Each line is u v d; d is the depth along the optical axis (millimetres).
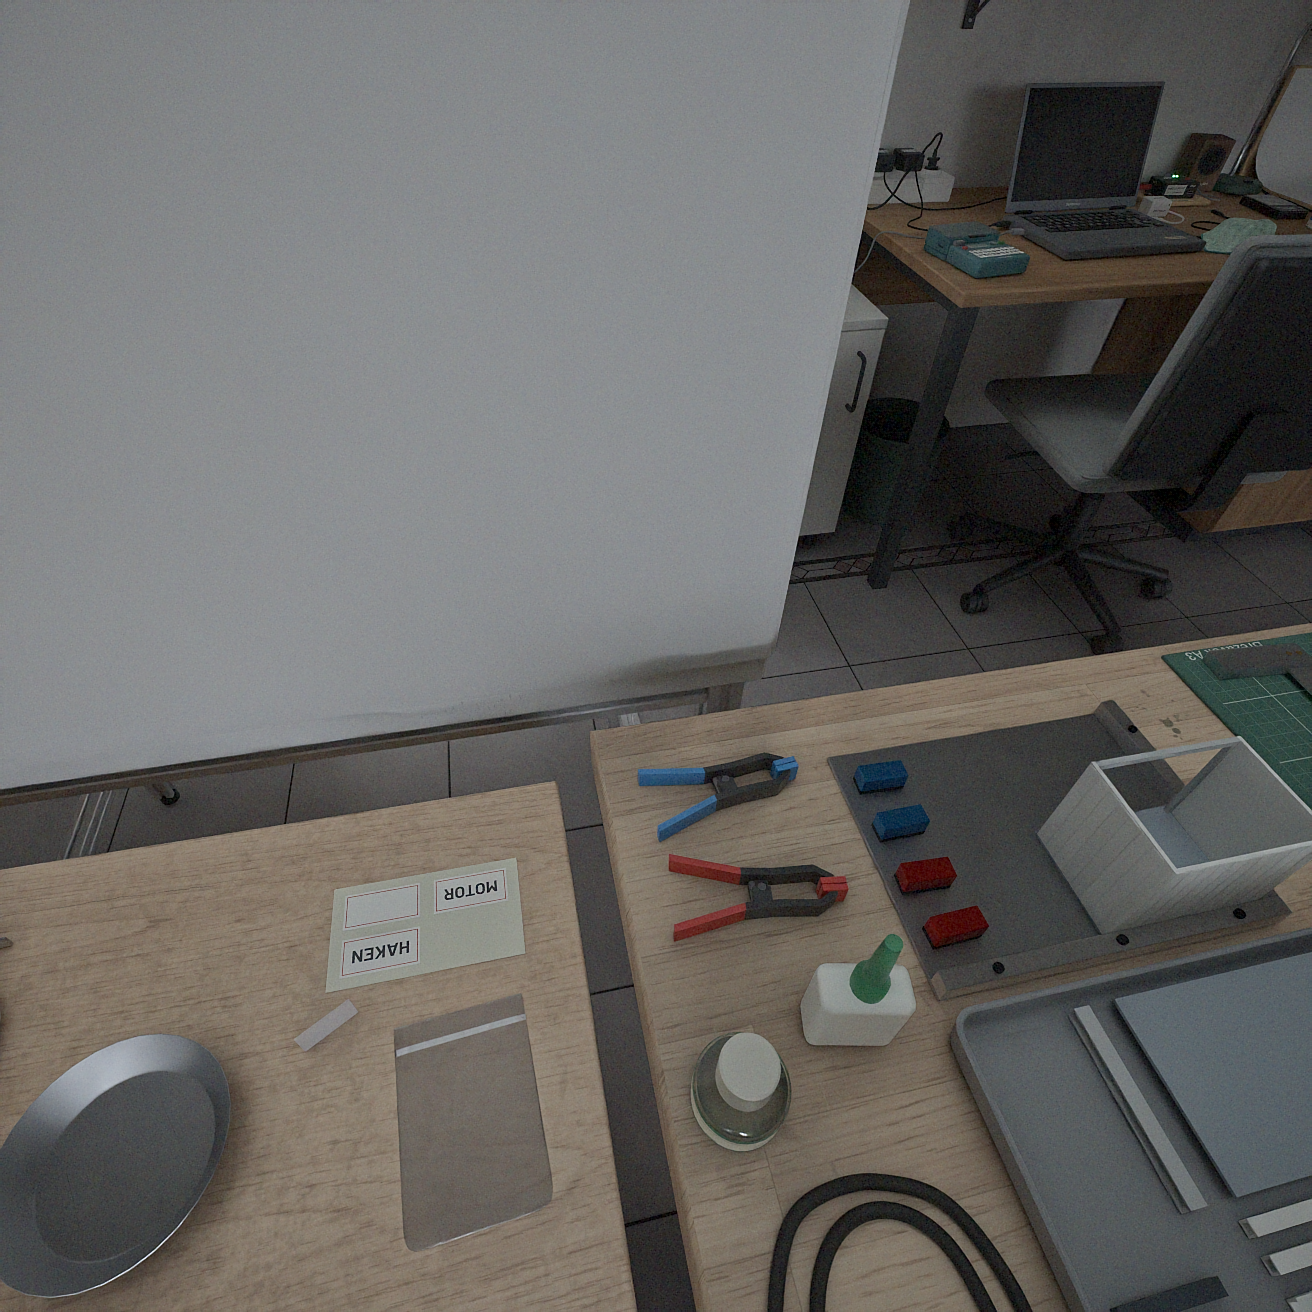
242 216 312
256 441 380
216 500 398
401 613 479
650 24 295
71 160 287
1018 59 1661
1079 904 403
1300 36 1685
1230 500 1912
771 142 333
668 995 367
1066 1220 306
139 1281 325
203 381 354
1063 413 1596
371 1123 369
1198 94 1794
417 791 1440
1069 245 1472
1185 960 364
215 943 428
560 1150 363
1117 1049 352
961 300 1344
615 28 294
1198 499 1425
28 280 312
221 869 460
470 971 421
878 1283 293
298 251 325
